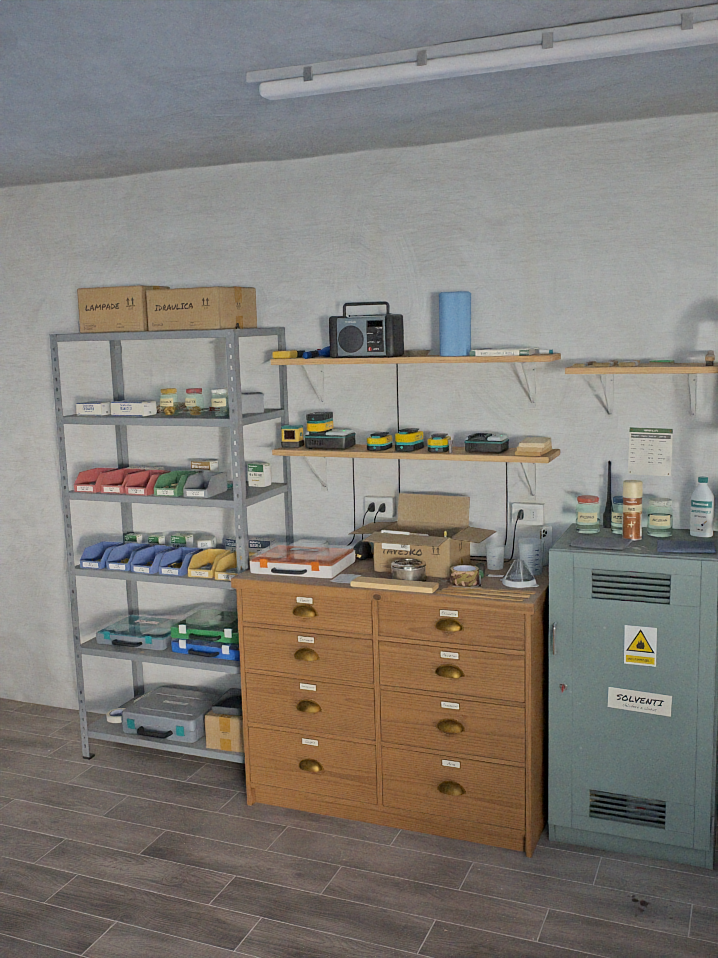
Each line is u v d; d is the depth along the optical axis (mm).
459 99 2900
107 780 3950
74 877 3261
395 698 3395
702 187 3266
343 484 3954
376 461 3882
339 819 3586
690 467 3423
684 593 3065
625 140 3334
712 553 3098
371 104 2912
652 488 3485
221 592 4266
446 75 2334
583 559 3172
